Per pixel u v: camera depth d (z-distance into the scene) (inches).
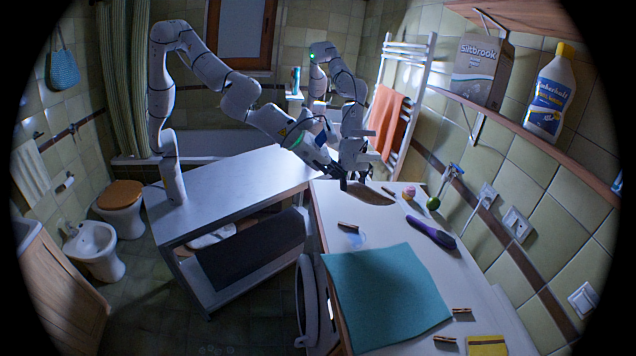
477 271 23.02
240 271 48.06
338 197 33.41
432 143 38.70
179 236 27.82
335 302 19.31
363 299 19.59
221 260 48.91
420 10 35.44
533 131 14.14
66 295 21.01
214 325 42.76
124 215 49.27
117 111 48.26
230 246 53.01
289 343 42.72
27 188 19.69
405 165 48.63
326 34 69.48
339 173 24.54
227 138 85.32
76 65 29.06
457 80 23.47
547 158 15.52
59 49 22.14
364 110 72.15
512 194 21.02
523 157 19.13
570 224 12.21
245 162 47.20
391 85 53.18
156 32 14.30
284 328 45.88
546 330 11.90
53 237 28.36
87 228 38.41
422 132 41.74
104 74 39.32
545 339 11.55
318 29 67.99
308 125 19.51
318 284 29.81
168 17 53.38
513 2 10.21
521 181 19.57
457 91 23.88
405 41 43.84
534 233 17.05
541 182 16.49
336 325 19.88
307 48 71.97
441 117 35.47
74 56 28.72
